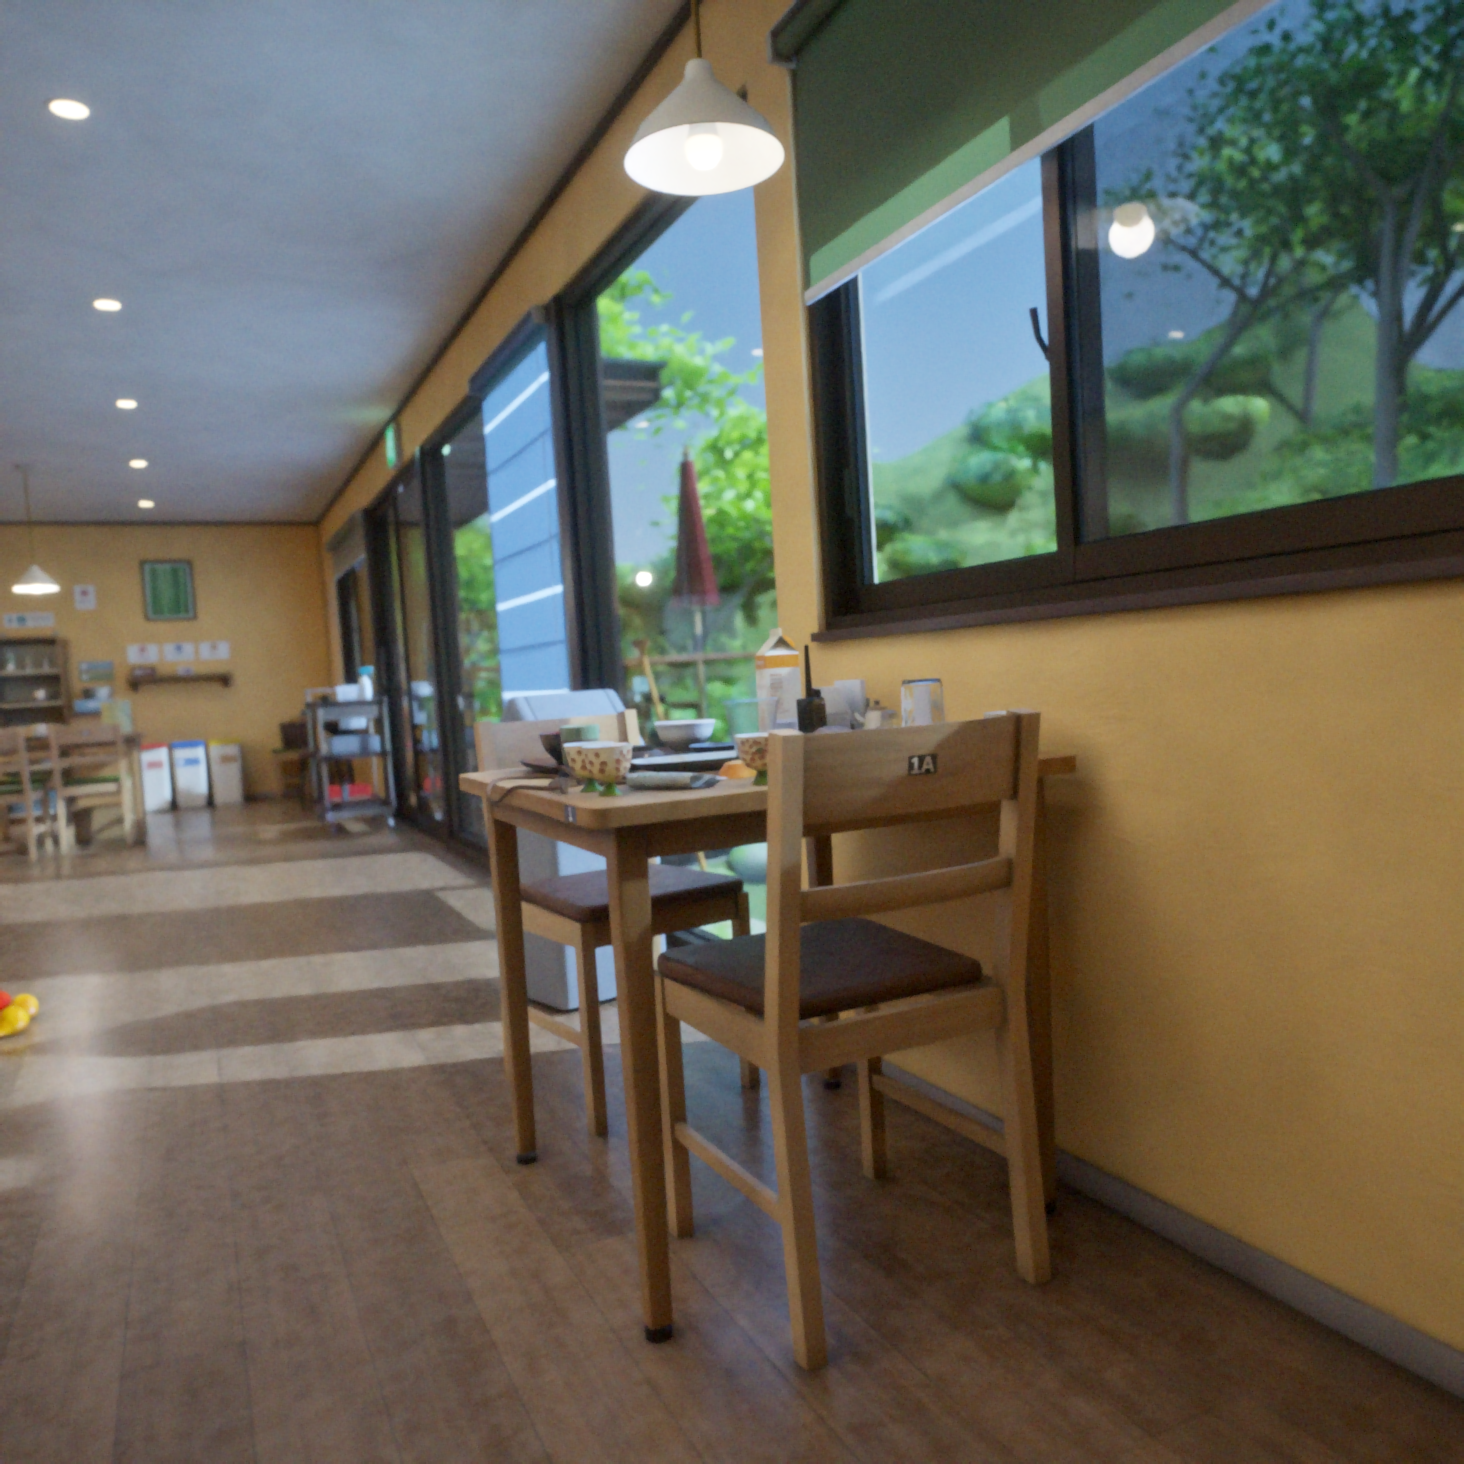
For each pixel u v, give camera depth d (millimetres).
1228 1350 1421
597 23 2842
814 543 2481
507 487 4678
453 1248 1802
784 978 1415
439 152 3472
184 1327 1620
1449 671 1256
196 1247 1858
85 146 3301
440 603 6247
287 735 10105
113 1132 2387
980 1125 1695
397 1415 1393
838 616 2478
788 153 2436
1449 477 1277
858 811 1416
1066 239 1776
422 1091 2518
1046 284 1809
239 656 10345
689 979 1684
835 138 2273
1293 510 1447
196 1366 1523
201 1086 2642
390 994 3348
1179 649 1593
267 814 8913
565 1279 1687
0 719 9298
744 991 1559
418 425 6155
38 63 2866
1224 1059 1582
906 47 2045
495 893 2078
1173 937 1647
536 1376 1455
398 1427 1371
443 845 6502
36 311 4623
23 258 4081
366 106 3174
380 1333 1575
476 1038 2876
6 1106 2587
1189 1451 1247
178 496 8876
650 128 1765
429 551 6243
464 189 3739
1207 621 1546
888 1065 2359
